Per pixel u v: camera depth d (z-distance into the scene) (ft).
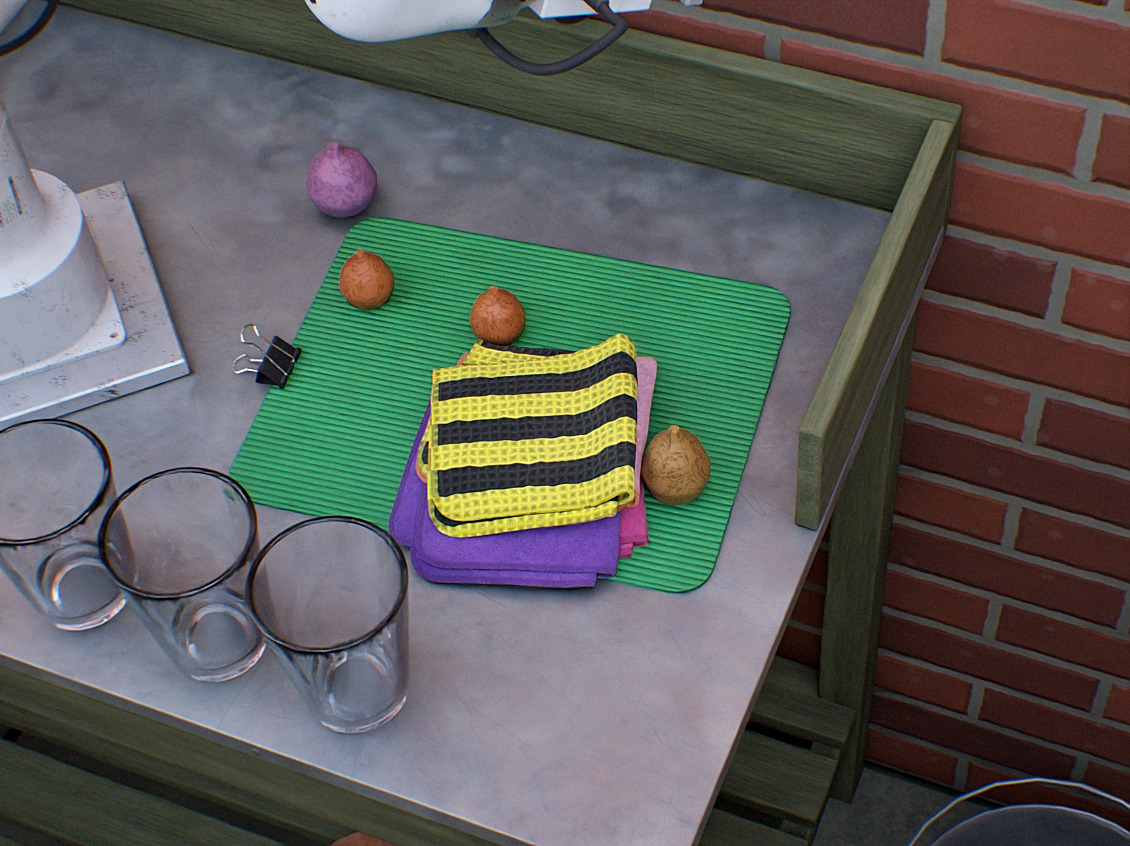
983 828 5.827
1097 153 4.308
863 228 4.528
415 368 4.326
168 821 6.086
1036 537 5.462
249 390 4.323
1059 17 4.066
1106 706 5.977
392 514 4.071
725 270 4.470
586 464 3.982
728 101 4.485
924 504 5.547
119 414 4.299
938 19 4.194
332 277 4.506
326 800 4.122
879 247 4.048
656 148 4.700
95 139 4.843
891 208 4.546
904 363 4.914
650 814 3.644
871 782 6.769
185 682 3.870
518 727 3.771
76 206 4.279
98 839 6.060
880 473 5.197
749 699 3.783
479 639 3.897
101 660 3.912
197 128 4.849
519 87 4.722
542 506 3.941
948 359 5.029
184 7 4.980
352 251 4.553
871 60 4.356
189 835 6.053
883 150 4.414
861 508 5.353
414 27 3.139
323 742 3.772
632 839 3.615
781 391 4.245
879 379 4.252
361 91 4.901
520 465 3.998
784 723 6.198
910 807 6.704
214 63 4.994
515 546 3.956
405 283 4.483
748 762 6.110
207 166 4.764
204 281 4.531
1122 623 5.616
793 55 4.434
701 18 4.457
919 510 5.578
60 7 5.160
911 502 5.564
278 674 3.871
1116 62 4.098
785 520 4.036
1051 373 4.917
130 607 3.986
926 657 6.161
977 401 5.112
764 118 4.482
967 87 4.308
